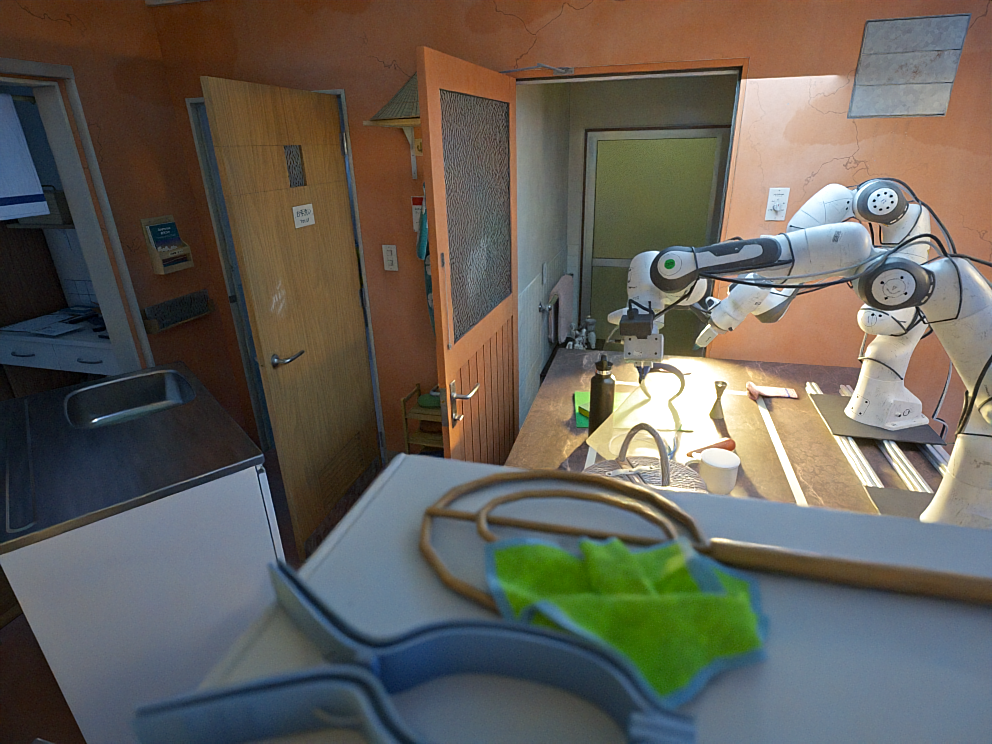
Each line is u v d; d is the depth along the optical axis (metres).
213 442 1.610
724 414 1.831
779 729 0.288
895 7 1.790
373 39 2.260
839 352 2.240
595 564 0.369
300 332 2.234
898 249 1.078
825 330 2.223
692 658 0.308
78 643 1.373
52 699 1.846
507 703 0.305
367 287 2.706
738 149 2.063
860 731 0.286
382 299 2.711
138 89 2.434
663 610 0.315
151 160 2.528
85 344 2.675
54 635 1.333
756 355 2.333
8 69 1.907
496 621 0.316
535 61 2.132
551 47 2.099
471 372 2.024
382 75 2.305
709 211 3.776
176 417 1.767
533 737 0.287
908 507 1.293
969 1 1.737
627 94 3.626
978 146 1.869
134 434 1.667
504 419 2.511
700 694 0.307
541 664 0.309
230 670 0.330
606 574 0.360
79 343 2.683
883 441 1.587
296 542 2.358
